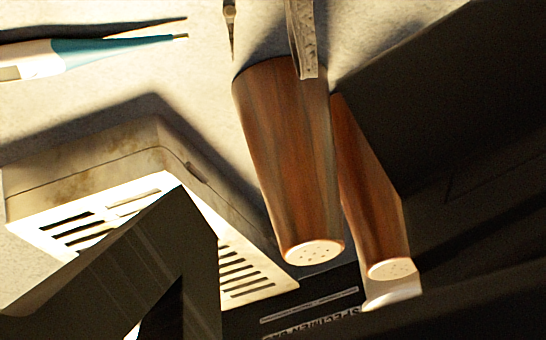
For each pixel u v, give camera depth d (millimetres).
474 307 56
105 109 593
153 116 604
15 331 121
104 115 598
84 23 523
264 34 557
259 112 572
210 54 564
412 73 95
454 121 93
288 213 556
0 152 613
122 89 579
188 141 638
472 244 83
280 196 560
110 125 608
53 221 621
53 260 747
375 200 598
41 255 737
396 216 595
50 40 523
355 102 96
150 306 149
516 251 79
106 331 137
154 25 534
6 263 739
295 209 555
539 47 92
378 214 596
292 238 553
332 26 561
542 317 56
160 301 161
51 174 613
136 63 560
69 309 132
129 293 146
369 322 57
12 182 621
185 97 596
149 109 600
